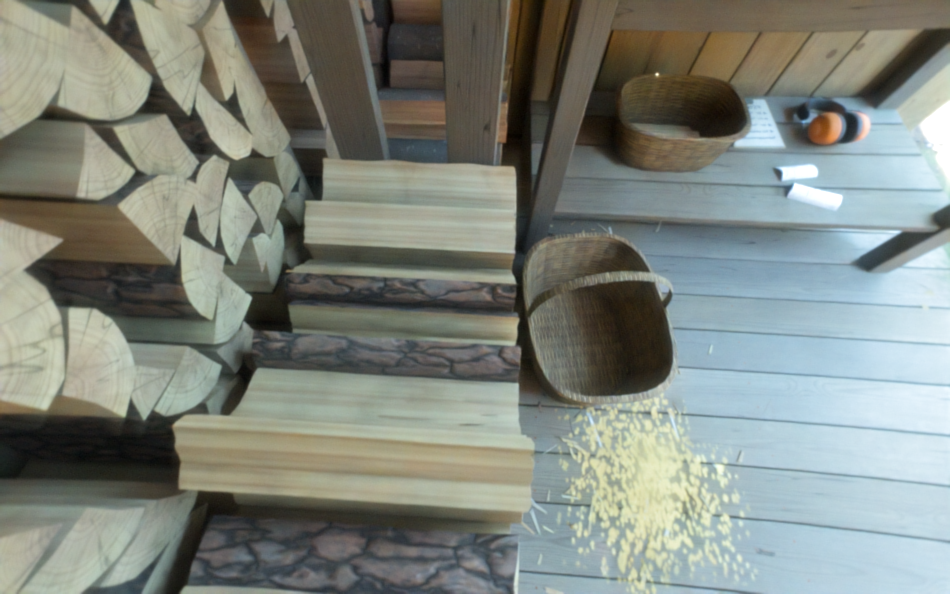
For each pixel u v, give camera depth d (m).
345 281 0.549
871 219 1.170
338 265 0.617
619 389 1.180
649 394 0.959
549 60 1.267
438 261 0.633
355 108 0.589
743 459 1.102
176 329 0.470
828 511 1.051
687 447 1.115
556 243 1.168
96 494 0.404
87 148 0.304
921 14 0.699
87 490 0.420
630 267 1.177
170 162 0.387
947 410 1.161
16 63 0.264
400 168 0.656
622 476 1.079
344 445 0.356
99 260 0.397
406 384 0.477
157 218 0.369
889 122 1.333
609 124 1.342
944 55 1.211
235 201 0.493
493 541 0.413
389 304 0.617
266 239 0.566
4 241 0.255
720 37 1.246
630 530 1.030
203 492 0.554
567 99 0.856
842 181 1.231
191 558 0.449
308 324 0.573
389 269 0.598
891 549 1.019
